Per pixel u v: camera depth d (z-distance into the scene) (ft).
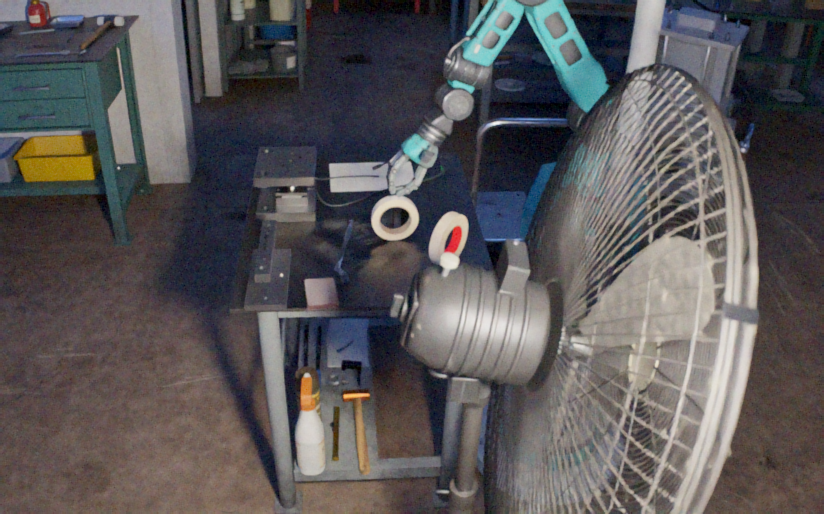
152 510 6.587
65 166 10.551
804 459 7.395
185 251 10.223
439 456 6.674
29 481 6.732
